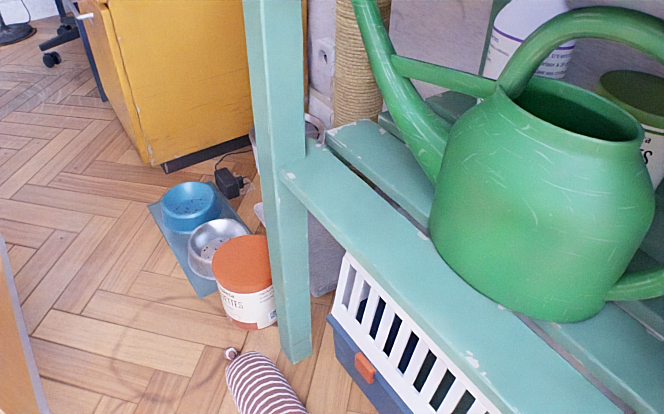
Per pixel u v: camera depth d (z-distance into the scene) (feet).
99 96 4.689
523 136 0.930
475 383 1.014
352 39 2.252
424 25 2.604
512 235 0.995
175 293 2.768
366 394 2.265
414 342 2.521
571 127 1.123
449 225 1.166
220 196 3.458
